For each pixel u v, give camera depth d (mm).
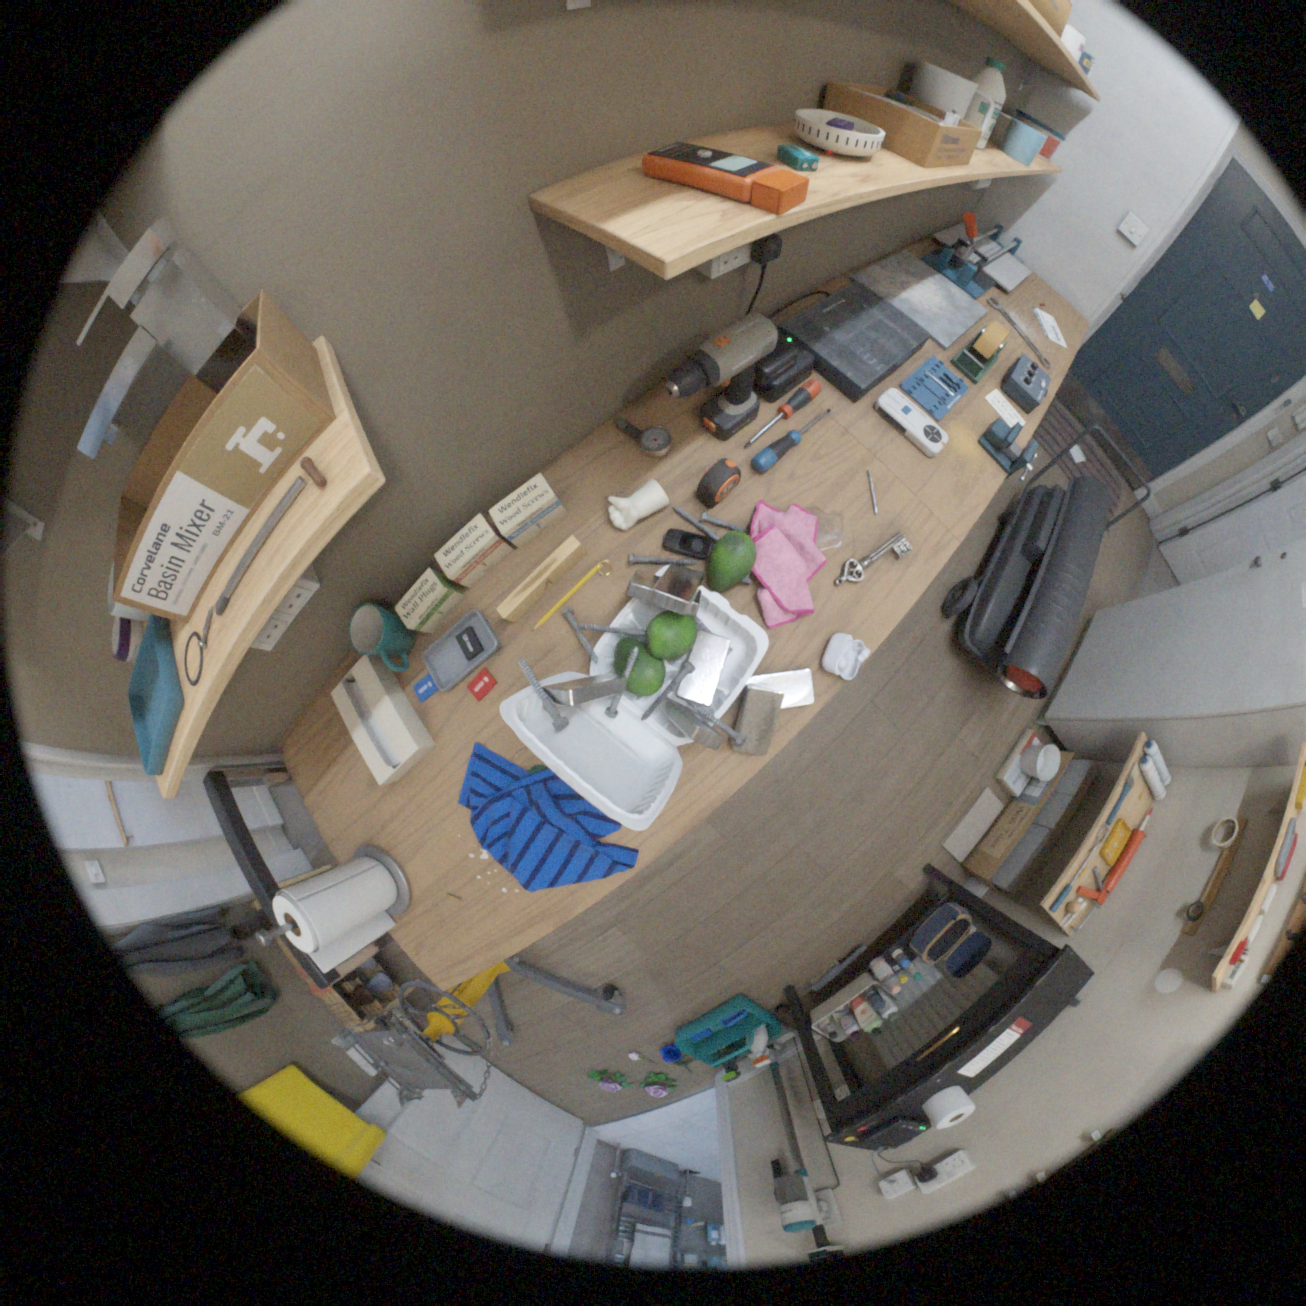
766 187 243
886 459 685
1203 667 614
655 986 1062
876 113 302
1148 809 670
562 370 530
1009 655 1037
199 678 153
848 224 663
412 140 159
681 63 219
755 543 602
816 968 1083
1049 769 1151
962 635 1313
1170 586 1508
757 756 553
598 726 502
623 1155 586
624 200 269
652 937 1132
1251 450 750
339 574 457
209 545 161
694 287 571
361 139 126
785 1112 526
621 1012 939
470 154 207
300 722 534
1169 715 663
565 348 501
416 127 151
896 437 698
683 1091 852
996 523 1579
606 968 1082
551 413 584
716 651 554
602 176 288
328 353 231
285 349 163
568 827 507
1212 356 757
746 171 246
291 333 184
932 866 1160
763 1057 782
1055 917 609
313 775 508
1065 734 1188
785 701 556
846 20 193
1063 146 483
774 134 335
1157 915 358
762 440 689
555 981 985
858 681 1401
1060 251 806
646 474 669
